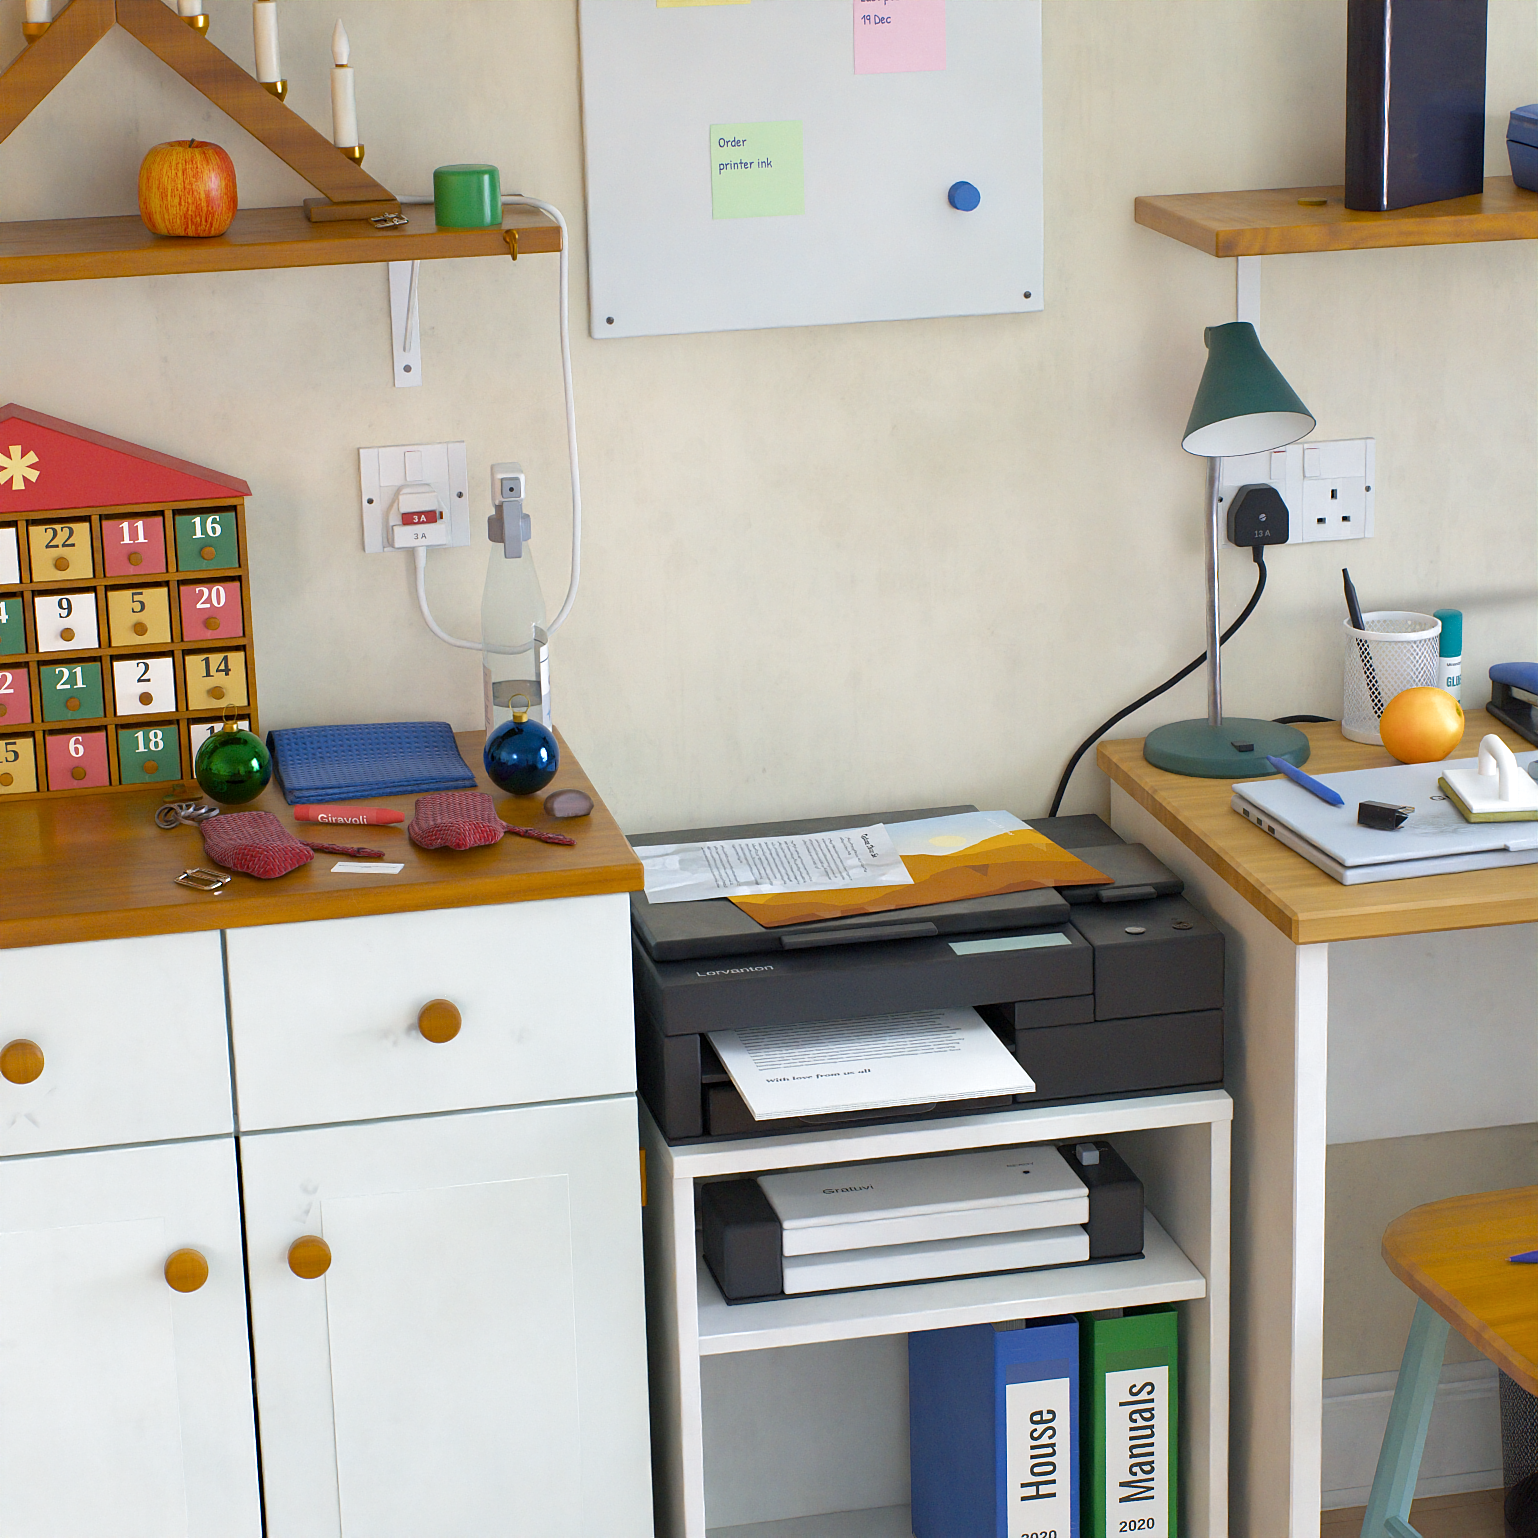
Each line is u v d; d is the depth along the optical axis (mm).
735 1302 2997
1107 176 3184
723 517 3191
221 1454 2887
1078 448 3241
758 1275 2995
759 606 3218
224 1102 2814
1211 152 3198
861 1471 3424
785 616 3225
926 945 2945
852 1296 3009
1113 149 3179
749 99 3091
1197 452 3146
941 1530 3272
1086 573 3273
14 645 2989
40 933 2739
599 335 3116
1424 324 3278
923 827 3174
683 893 3021
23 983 2758
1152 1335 3063
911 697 3268
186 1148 2818
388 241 2871
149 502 2983
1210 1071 2981
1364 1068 3366
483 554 3156
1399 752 3173
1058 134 3166
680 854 3115
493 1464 2936
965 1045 2910
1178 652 3310
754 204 3114
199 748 2984
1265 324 3248
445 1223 2875
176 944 2775
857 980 2898
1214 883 3037
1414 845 2909
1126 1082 2968
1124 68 3163
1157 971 2949
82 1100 2791
